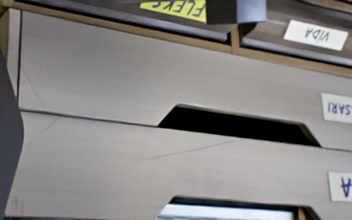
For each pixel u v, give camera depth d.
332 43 0.283
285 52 0.284
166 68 0.247
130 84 0.237
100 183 0.223
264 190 0.256
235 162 0.253
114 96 0.232
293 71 0.281
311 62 0.289
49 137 0.218
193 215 0.247
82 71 0.228
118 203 0.224
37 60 0.221
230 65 0.264
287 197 0.261
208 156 0.248
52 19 0.228
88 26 0.235
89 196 0.220
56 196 0.214
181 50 0.253
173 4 0.245
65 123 0.222
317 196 0.268
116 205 0.224
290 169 0.265
